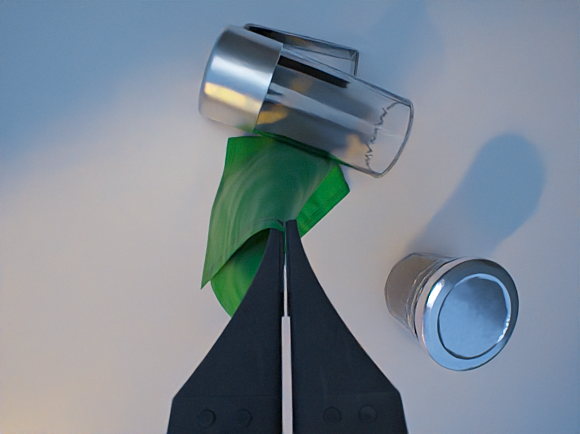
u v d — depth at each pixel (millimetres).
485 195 333
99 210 272
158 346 288
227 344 106
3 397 267
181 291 289
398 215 318
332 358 103
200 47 276
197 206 286
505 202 338
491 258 340
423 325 241
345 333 110
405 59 308
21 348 267
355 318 318
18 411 270
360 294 317
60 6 253
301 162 233
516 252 346
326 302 119
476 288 245
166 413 294
